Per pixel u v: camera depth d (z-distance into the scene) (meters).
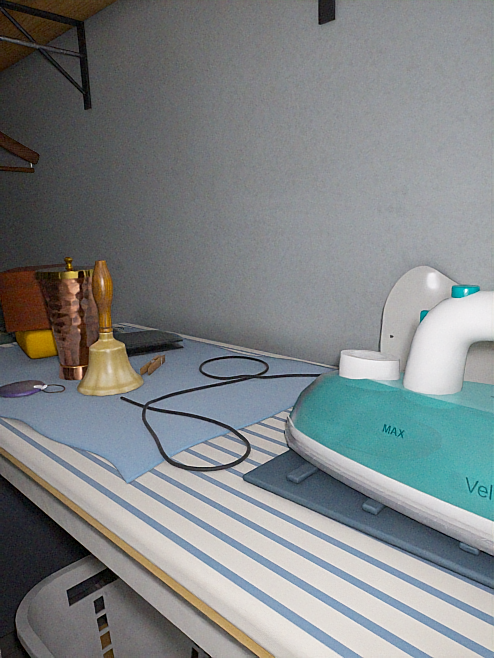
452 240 0.593
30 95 1.277
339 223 0.699
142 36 0.928
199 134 0.866
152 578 0.399
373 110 0.635
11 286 0.753
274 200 0.774
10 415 0.551
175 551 0.319
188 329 0.981
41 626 0.863
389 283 0.661
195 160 0.884
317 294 0.746
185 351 0.812
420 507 0.322
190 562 0.308
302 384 0.630
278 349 0.821
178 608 0.378
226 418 0.526
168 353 0.803
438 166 0.590
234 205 0.836
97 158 1.106
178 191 0.931
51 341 0.770
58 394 0.621
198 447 0.463
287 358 0.755
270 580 0.288
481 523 0.289
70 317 0.655
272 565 0.301
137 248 1.057
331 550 0.313
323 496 0.363
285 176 0.751
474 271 0.582
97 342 0.631
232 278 0.869
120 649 0.991
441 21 0.561
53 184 1.271
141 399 0.594
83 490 0.399
